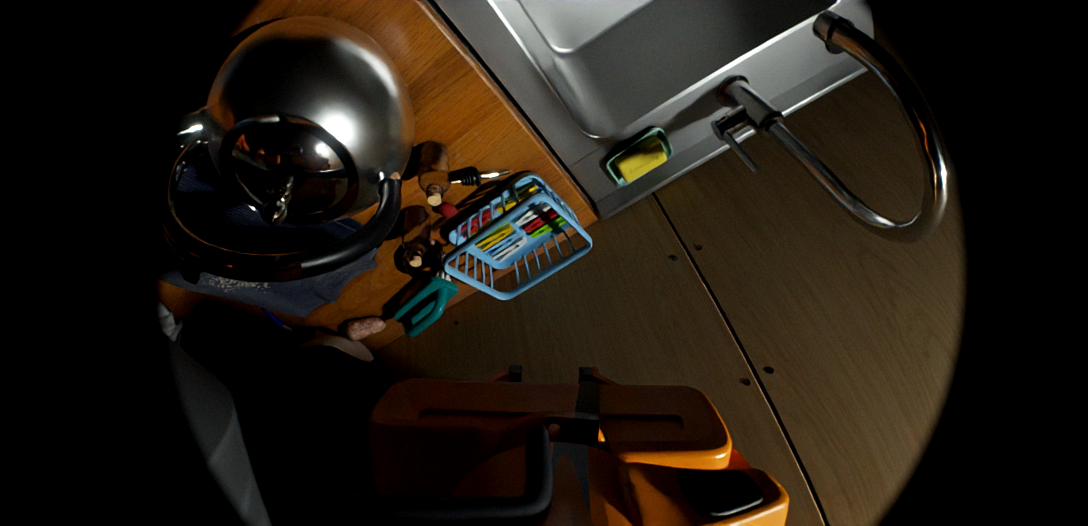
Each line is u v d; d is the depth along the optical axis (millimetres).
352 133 286
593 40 674
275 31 249
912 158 406
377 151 313
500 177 523
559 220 612
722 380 429
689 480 120
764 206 496
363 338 774
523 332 625
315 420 852
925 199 224
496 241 607
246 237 438
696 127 566
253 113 242
